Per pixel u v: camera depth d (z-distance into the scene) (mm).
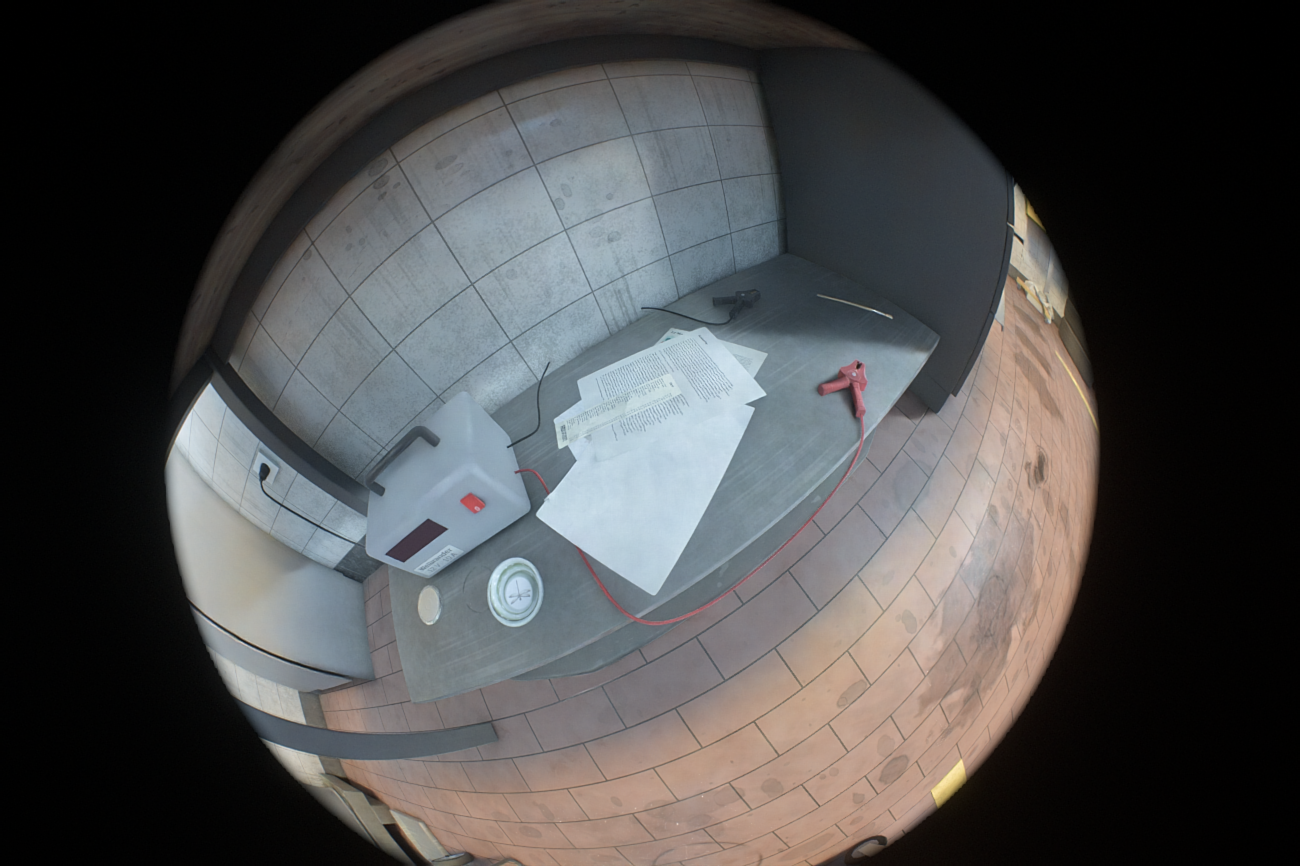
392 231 276
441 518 334
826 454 342
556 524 402
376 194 207
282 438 283
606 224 466
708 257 616
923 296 352
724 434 405
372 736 153
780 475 350
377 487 334
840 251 495
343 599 585
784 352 456
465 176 280
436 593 387
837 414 366
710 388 456
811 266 592
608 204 436
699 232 556
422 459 350
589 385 545
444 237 341
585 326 612
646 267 574
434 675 313
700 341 526
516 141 270
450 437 351
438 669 319
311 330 275
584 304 574
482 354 535
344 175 120
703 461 393
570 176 364
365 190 186
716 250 609
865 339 419
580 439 479
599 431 473
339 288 274
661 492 387
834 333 448
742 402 425
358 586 691
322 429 397
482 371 560
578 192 395
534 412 555
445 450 340
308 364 305
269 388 250
